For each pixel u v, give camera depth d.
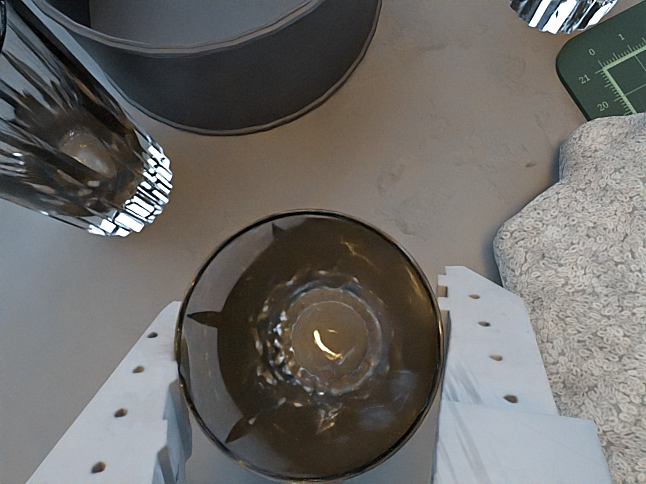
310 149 0.198
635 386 0.138
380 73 0.202
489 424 0.059
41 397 0.187
